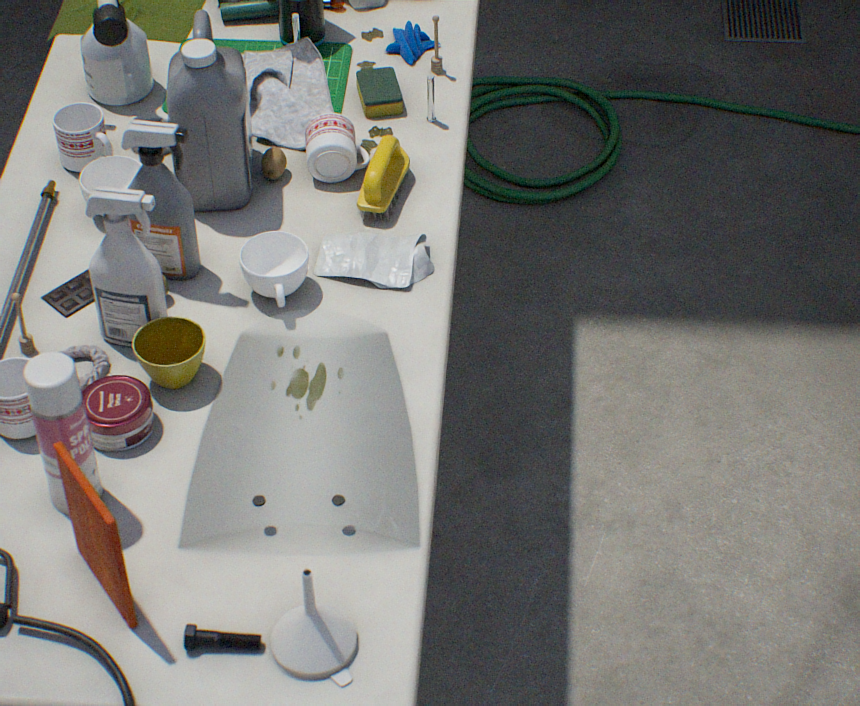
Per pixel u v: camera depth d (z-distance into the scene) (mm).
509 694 3017
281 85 2956
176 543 2308
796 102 4205
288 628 2157
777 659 3061
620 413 3485
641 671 3047
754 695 3009
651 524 3281
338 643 2155
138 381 2450
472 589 3178
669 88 4251
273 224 2765
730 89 4245
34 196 2822
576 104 4175
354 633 2184
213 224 2767
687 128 4138
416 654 2182
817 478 3357
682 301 3714
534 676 3042
